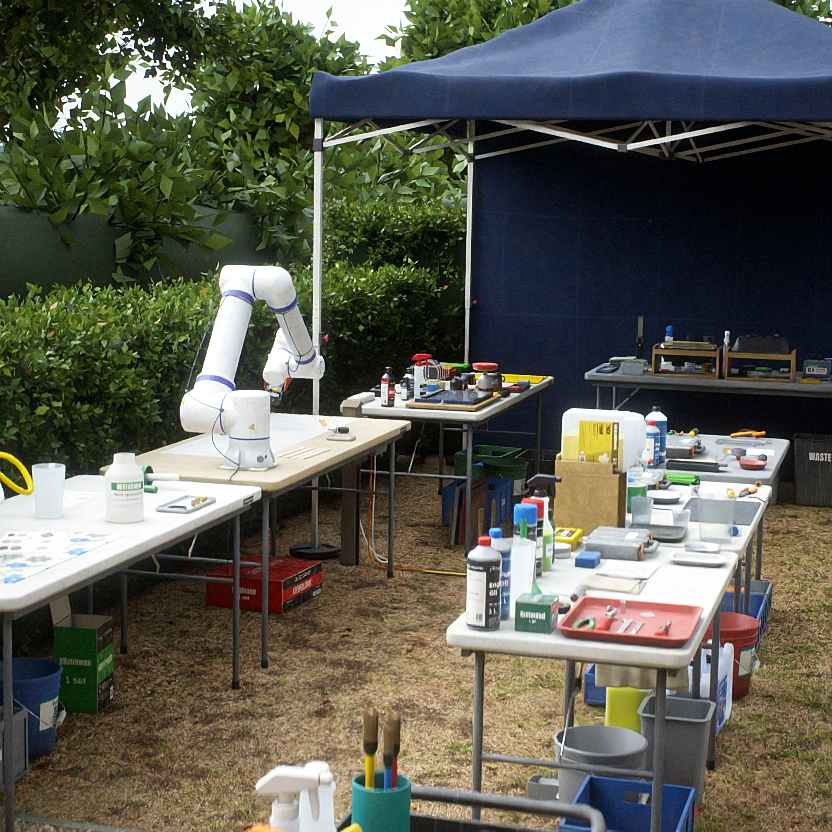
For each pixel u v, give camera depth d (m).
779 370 10.709
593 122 10.877
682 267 10.802
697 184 10.713
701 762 5.025
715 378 10.041
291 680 6.362
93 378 6.747
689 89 7.675
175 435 7.649
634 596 4.634
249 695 6.164
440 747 5.629
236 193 22.784
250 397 6.526
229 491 6.100
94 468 7.058
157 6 25.856
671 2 8.600
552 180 10.969
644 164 10.791
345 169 26.049
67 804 5.051
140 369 7.201
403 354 10.918
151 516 5.618
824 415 10.666
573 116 7.846
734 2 8.505
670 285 10.837
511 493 9.541
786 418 10.733
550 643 4.158
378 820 2.616
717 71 7.925
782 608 7.609
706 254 10.750
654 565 5.000
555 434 11.173
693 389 10.074
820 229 10.534
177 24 26.830
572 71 8.035
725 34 8.299
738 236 10.681
